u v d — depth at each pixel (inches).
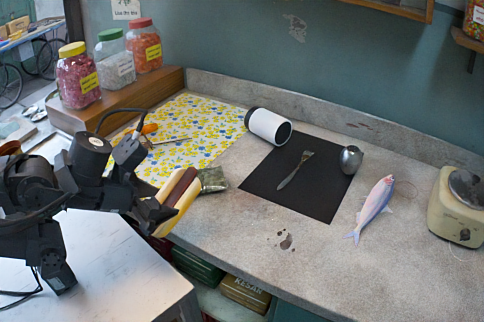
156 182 30.97
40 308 18.01
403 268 22.14
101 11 50.37
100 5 49.64
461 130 29.13
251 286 35.43
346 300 20.50
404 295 20.16
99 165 16.31
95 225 24.80
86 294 19.53
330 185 30.23
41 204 14.94
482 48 18.42
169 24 44.20
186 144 36.04
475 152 29.12
